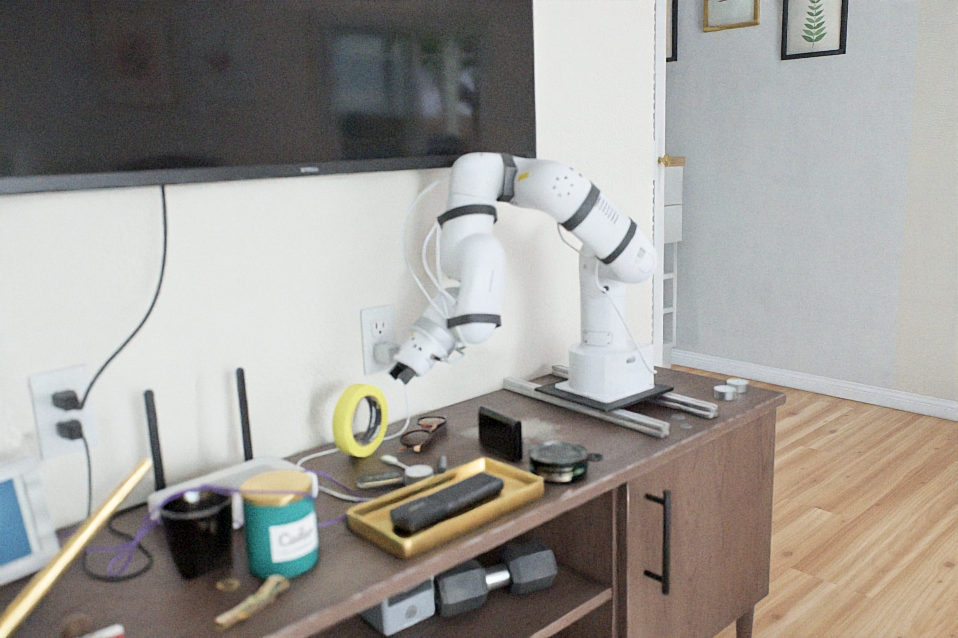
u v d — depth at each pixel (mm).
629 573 1252
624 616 1269
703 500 1374
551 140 1616
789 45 3081
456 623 1183
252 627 828
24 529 954
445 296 1320
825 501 2296
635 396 1430
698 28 3354
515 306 1607
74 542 775
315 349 1308
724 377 3489
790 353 3296
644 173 1834
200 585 912
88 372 1076
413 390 1458
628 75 1752
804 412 3022
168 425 1159
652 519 1276
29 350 1024
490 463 1175
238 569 944
